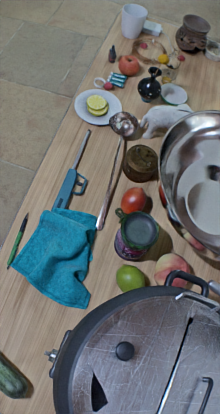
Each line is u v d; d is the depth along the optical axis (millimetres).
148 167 820
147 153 831
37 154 1741
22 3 2133
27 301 784
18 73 1908
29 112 1819
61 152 894
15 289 792
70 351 505
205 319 499
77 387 475
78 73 1909
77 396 472
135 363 481
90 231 793
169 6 2165
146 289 533
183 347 483
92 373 481
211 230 789
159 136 914
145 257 815
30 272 798
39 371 740
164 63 798
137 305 510
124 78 965
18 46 1982
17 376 700
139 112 937
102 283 797
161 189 676
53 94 1858
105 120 911
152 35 1045
